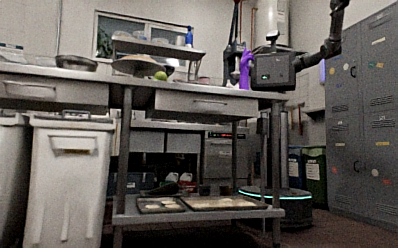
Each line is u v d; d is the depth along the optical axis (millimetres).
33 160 1186
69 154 1223
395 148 2125
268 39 2300
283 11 3932
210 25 4199
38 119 1271
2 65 1166
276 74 2228
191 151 3317
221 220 2217
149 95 1554
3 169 1150
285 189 2278
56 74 1223
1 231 1190
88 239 1223
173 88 1383
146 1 3924
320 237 1867
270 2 3944
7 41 3344
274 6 3926
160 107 1377
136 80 1329
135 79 1328
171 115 1680
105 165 1273
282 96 1579
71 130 1233
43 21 3484
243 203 1584
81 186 1229
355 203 2427
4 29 3351
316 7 3752
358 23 2526
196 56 2055
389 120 2181
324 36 3563
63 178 1209
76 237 1209
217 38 4214
